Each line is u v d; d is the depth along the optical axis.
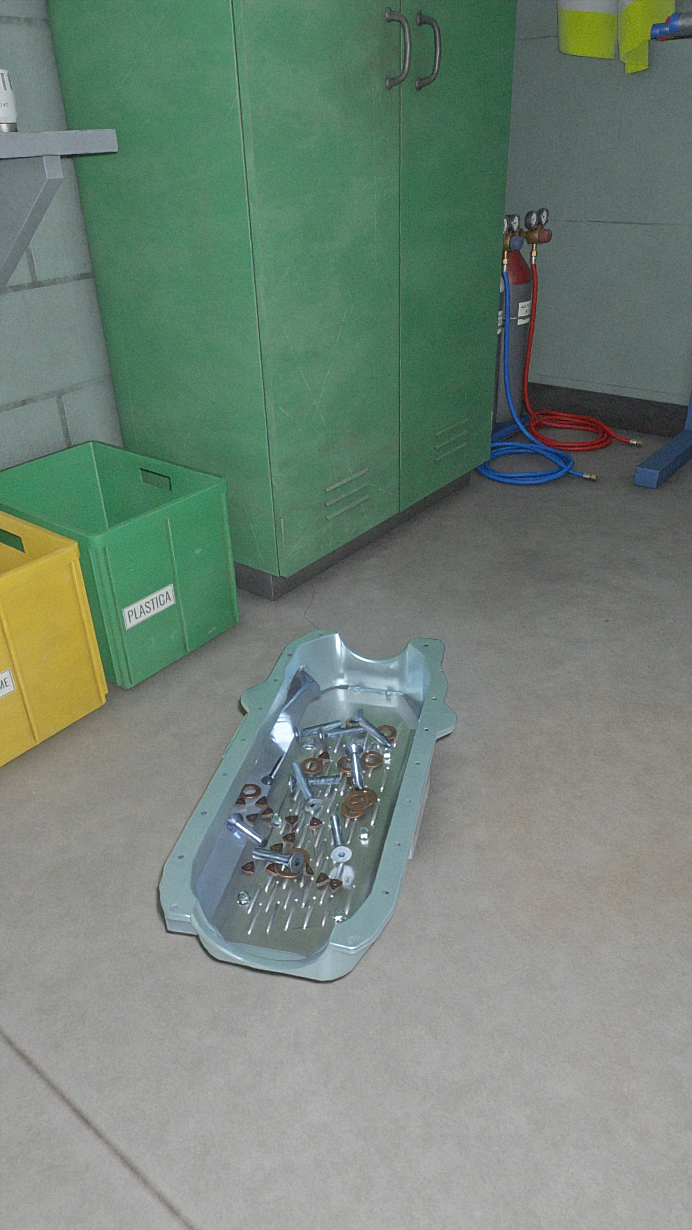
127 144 1.392
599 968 0.933
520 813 1.146
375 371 1.643
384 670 1.225
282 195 1.313
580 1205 0.730
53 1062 0.861
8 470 1.544
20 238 1.312
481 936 0.975
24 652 1.240
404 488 1.851
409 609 1.638
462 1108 0.806
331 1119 0.801
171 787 1.217
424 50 1.477
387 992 0.917
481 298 1.876
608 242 2.335
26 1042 0.881
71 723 1.354
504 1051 0.854
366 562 1.822
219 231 1.347
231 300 1.394
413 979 0.929
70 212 1.530
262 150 1.255
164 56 1.268
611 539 1.876
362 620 1.608
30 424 1.593
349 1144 0.781
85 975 0.949
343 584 1.738
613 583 1.700
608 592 1.668
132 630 1.399
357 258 1.500
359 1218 0.728
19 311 1.509
